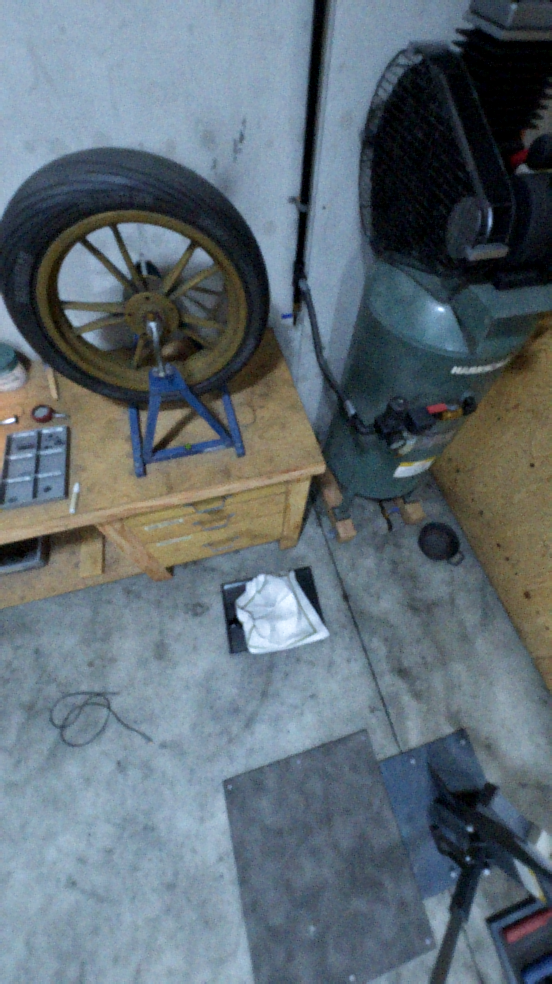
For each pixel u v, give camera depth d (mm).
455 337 947
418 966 1240
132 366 1017
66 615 1710
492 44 729
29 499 1028
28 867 1304
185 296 1240
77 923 1246
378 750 1524
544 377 1338
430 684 1653
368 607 1801
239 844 1357
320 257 1253
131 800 1406
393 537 1986
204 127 891
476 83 760
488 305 816
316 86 844
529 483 1507
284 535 1728
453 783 1478
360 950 1245
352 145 1005
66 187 622
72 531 1687
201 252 1134
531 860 932
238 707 1571
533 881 910
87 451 1117
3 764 1438
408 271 971
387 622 1772
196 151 925
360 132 982
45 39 718
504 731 1581
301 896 1300
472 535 1937
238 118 894
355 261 1302
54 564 1611
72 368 916
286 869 1331
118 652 1648
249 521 1426
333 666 1667
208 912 1275
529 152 728
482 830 1131
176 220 710
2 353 1165
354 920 1279
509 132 849
